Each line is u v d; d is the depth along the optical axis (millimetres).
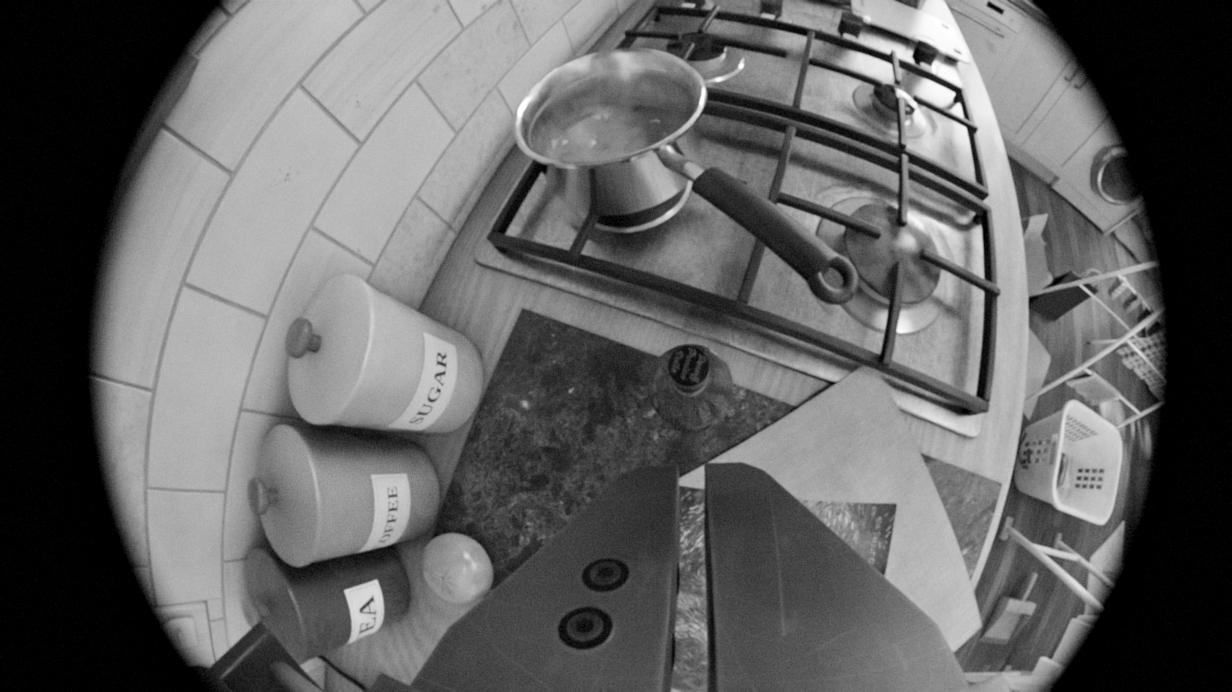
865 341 256
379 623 226
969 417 222
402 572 273
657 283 268
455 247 355
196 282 123
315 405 175
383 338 192
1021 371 221
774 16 348
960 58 292
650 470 91
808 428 250
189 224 106
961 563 193
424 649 259
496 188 365
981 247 249
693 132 228
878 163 270
